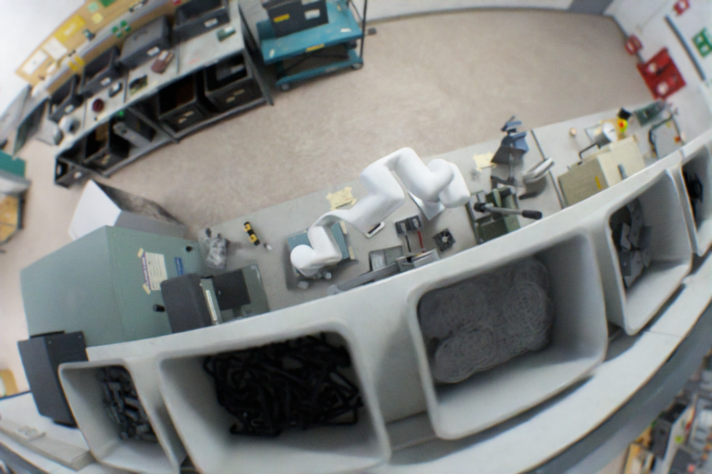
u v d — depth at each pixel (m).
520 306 0.412
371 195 0.782
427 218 1.322
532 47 2.494
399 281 0.485
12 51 0.931
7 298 2.252
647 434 1.427
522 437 0.274
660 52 1.991
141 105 2.233
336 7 2.017
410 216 1.321
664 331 0.267
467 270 0.338
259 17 2.087
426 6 2.441
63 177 2.083
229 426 0.420
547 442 0.237
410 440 0.364
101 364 0.330
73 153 2.308
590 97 2.369
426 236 1.308
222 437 0.386
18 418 0.402
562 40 2.517
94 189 1.490
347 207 1.347
